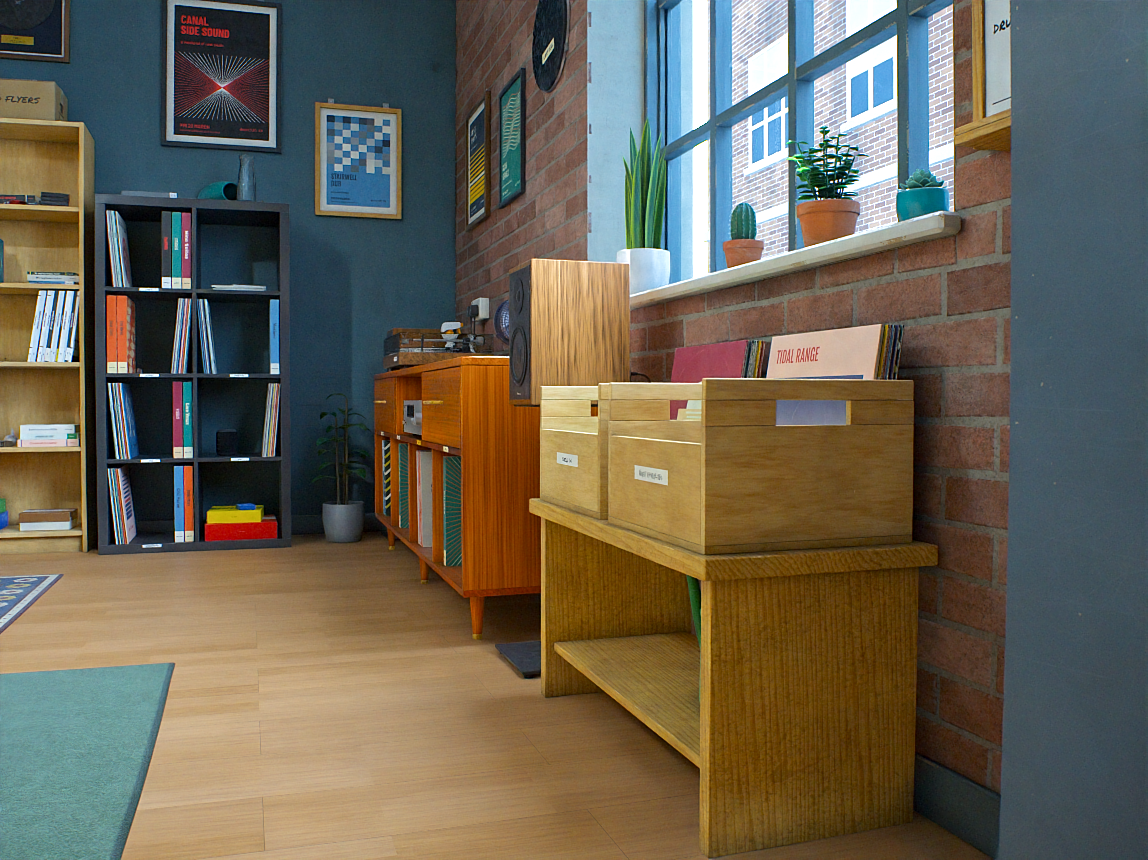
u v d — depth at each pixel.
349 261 4.588
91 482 4.100
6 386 4.118
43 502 4.177
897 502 1.407
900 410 1.404
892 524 1.405
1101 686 0.530
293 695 2.055
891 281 1.535
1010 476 0.596
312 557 3.879
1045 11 0.561
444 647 2.467
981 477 1.348
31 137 4.062
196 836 1.375
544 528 2.038
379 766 1.655
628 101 2.930
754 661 1.329
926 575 1.459
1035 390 0.576
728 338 2.063
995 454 1.321
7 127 3.904
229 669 2.250
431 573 3.528
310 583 3.326
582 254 2.951
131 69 4.261
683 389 1.686
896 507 1.406
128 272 4.114
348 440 4.610
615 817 1.452
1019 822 0.587
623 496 1.592
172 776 1.598
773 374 1.692
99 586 3.243
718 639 1.310
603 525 1.641
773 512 1.342
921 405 1.467
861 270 1.606
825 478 1.367
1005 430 1.300
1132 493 0.510
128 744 1.730
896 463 1.404
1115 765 0.520
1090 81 0.532
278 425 4.507
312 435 4.557
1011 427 0.595
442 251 4.726
